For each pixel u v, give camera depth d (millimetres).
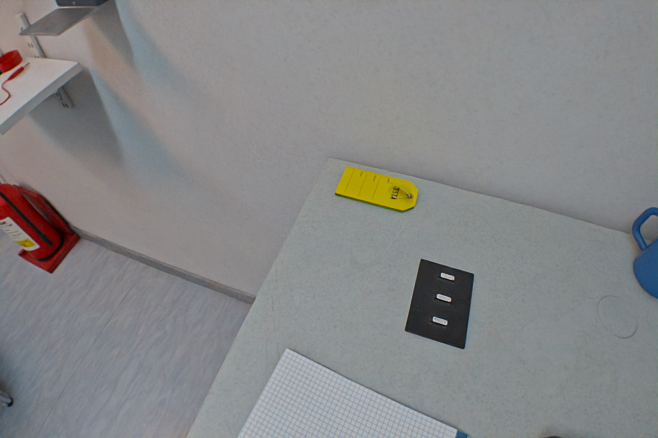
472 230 481
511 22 351
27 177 1284
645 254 410
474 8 355
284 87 528
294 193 727
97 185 1068
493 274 438
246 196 802
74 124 833
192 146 727
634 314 395
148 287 1424
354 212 504
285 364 370
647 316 392
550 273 436
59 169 1090
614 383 347
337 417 337
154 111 682
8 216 1247
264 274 1121
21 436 1038
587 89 370
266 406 344
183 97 622
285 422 335
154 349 1264
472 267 445
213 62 537
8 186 1253
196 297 1395
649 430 307
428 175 561
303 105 542
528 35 354
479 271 441
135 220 1171
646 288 407
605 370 357
